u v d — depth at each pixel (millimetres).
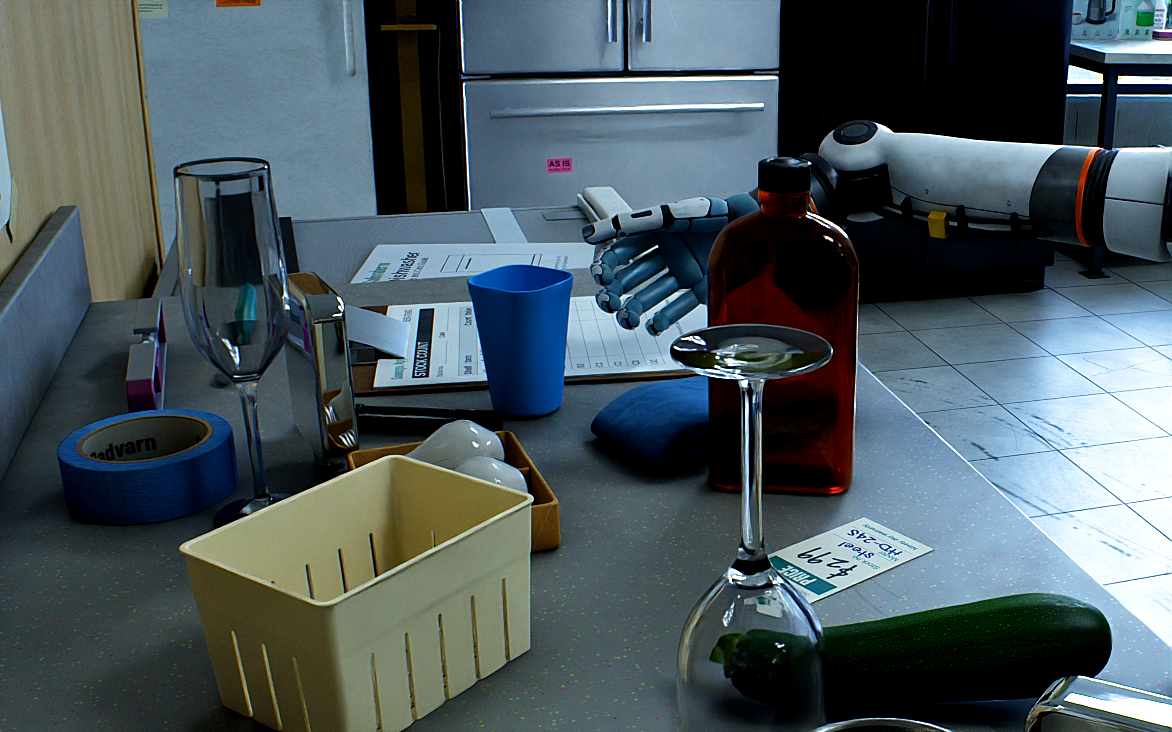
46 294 1008
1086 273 5021
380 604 595
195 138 3492
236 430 940
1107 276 5000
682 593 768
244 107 3521
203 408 974
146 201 1720
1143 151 1045
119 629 685
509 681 672
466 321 1182
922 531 862
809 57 4231
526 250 1735
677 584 778
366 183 3720
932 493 916
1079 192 1047
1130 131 5607
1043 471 3305
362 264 1654
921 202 1106
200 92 3461
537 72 3782
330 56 3572
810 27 4198
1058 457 3392
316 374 822
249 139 3552
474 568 648
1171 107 5650
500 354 970
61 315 1056
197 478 813
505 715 644
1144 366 4085
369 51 4320
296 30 3514
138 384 902
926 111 4256
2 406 851
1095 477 3289
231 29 3444
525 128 3812
